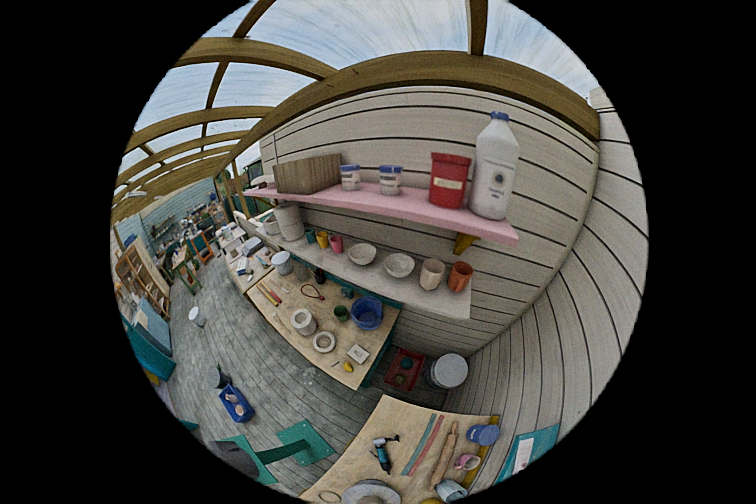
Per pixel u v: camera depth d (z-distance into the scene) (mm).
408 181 526
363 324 727
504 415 186
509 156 212
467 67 205
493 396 355
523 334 445
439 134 389
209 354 751
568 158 171
